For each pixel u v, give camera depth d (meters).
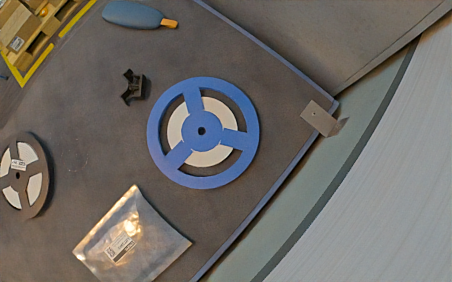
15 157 0.363
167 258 0.341
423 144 0.136
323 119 0.384
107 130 0.387
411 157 0.141
